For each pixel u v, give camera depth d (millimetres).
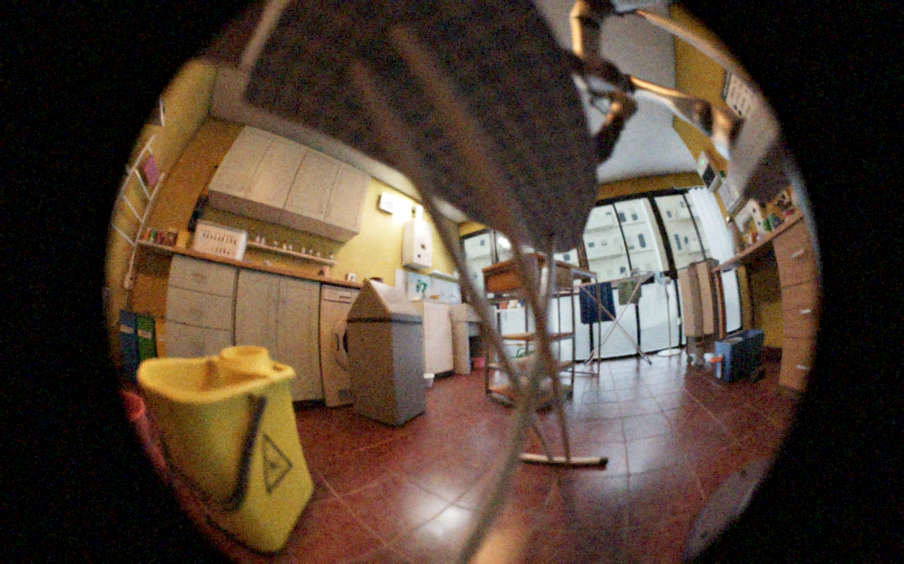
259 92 84
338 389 1184
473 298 252
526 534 234
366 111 211
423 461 654
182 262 339
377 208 2387
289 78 96
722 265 593
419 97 205
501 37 108
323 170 1470
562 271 1394
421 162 348
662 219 1907
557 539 186
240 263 719
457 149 321
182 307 335
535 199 481
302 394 953
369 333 1111
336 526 201
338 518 236
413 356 1239
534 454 655
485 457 684
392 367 1041
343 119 212
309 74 108
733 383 322
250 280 789
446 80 124
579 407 1048
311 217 1399
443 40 114
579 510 270
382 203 2396
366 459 608
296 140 1368
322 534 147
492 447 765
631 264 2171
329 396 1113
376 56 121
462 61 149
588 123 229
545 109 221
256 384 252
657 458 318
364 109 206
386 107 155
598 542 120
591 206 487
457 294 3536
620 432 614
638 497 204
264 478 150
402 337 1161
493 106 227
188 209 463
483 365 2890
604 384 1347
